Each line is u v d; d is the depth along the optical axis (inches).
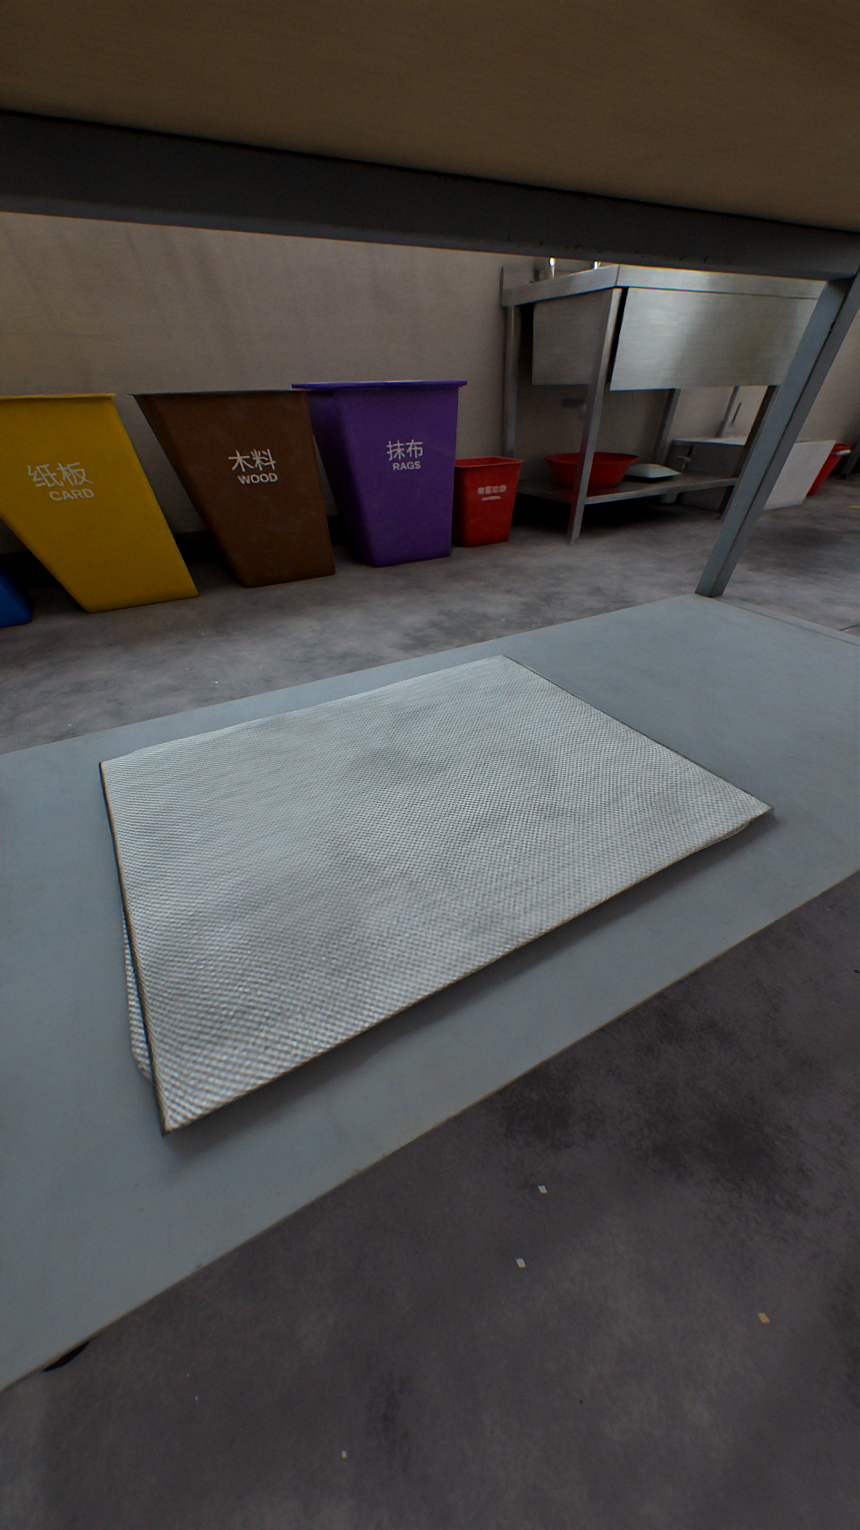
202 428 45.78
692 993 19.76
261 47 7.92
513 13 7.30
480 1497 10.92
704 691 23.32
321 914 13.37
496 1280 13.55
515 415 71.52
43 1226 8.79
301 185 11.89
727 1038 18.40
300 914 13.38
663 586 58.20
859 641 27.38
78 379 50.71
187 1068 10.39
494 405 71.24
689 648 27.03
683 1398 11.93
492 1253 13.97
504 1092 17.12
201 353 53.41
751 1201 14.76
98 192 10.68
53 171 10.25
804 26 7.70
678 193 14.62
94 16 7.19
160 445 52.48
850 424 108.24
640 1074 17.49
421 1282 13.54
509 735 19.96
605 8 7.24
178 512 63.36
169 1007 11.44
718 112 10.17
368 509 58.90
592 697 23.05
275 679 41.41
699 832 15.49
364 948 12.54
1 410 39.18
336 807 16.74
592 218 14.95
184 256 47.85
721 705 22.30
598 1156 15.67
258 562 57.95
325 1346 12.67
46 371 49.32
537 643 27.86
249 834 15.79
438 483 60.29
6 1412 11.93
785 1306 13.08
